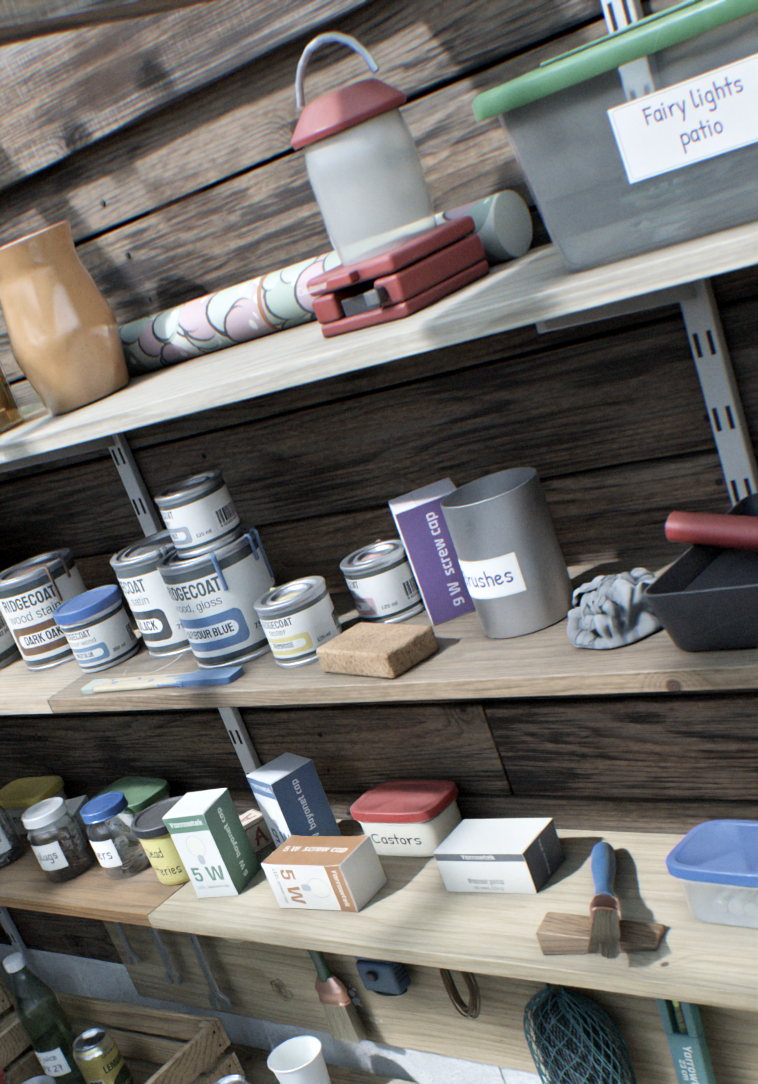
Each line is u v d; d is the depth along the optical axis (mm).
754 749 1392
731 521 1121
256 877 1780
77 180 1581
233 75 1378
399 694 1303
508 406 1371
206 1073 2244
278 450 1596
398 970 1874
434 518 1357
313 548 1640
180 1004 2396
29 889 2025
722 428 1226
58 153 1535
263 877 1772
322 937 1581
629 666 1132
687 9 861
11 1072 2336
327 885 1607
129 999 2506
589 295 982
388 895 1609
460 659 1289
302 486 1600
